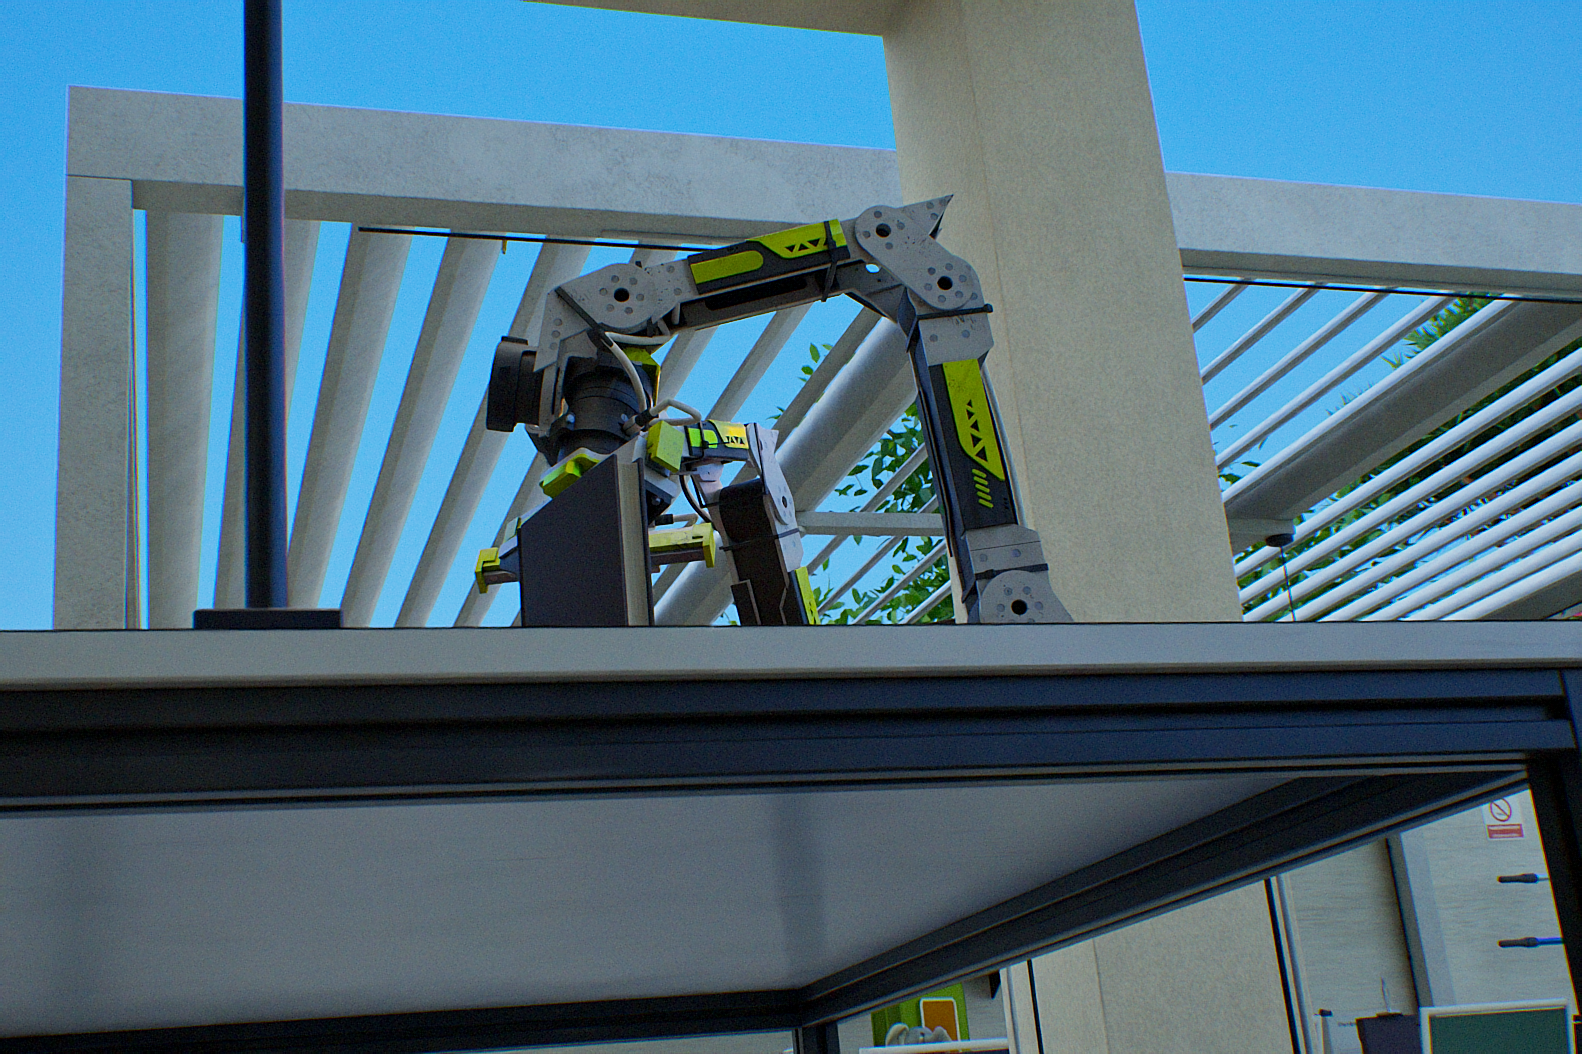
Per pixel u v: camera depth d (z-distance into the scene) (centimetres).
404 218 391.3
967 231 282.8
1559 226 471.9
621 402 141.6
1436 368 550.5
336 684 78.5
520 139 395.4
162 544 576.2
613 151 400.9
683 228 405.8
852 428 522.1
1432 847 896.3
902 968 186.4
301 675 77.2
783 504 184.8
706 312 150.5
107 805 77.1
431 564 616.8
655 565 149.8
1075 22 291.5
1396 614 785.9
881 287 152.4
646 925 155.3
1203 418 274.1
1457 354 541.6
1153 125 289.3
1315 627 90.9
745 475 562.4
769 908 152.2
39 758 74.4
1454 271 460.4
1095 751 86.7
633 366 143.3
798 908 153.7
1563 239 470.9
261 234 86.4
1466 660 92.6
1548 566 728.9
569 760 80.0
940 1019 562.8
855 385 518.8
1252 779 117.2
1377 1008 860.1
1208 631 89.2
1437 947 862.1
